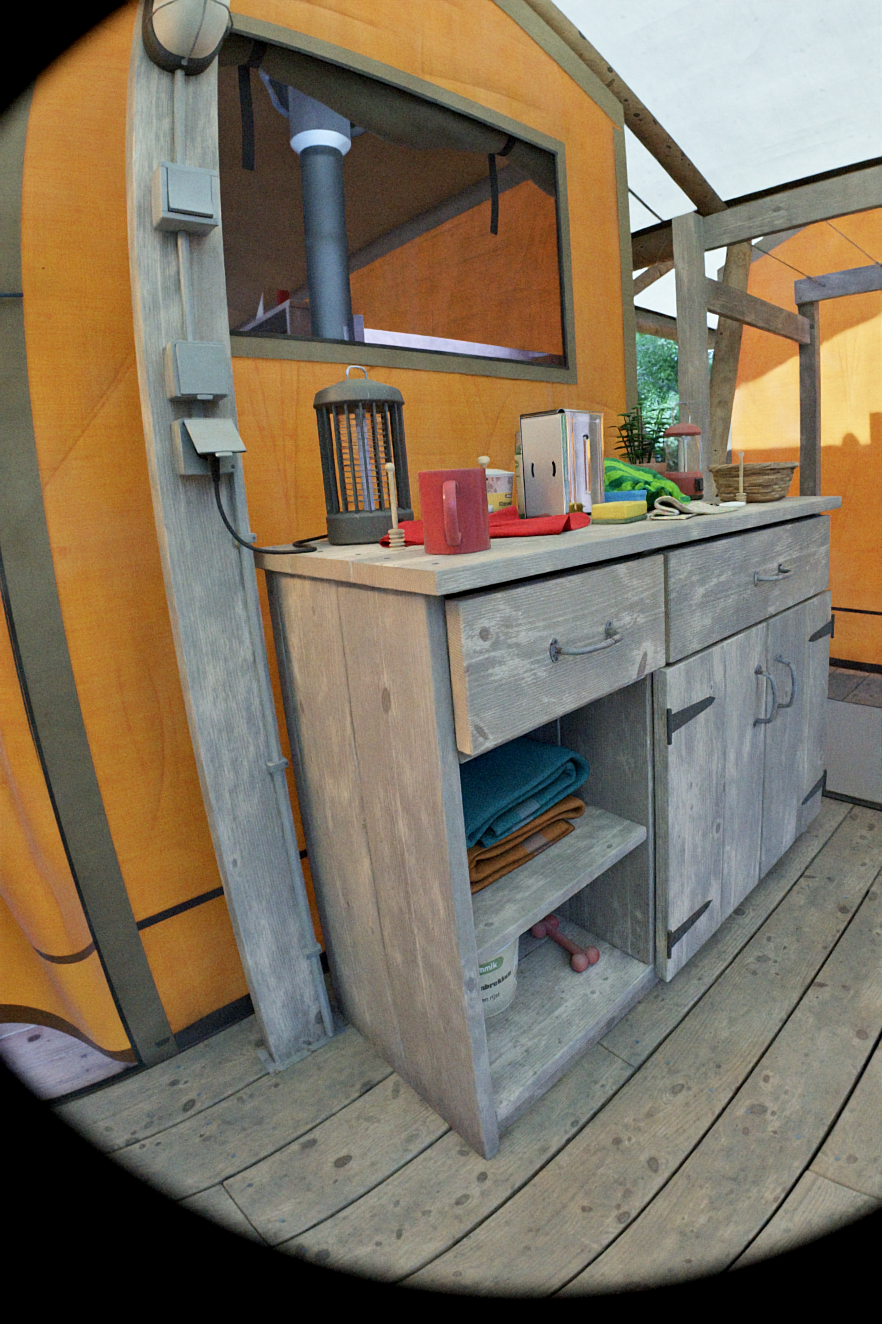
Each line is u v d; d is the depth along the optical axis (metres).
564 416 1.006
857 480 2.651
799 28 1.413
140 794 0.932
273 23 0.940
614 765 1.043
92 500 0.855
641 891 1.047
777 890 1.365
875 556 2.651
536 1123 0.858
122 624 0.899
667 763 0.975
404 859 0.779
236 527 0.868
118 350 0.858
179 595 0.819
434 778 0.693
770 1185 0.719
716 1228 0.665
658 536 0.872
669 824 0.994
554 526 0.860
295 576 0.862
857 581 2.725
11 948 0.854
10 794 0.758
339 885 0.951
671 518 0.997
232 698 0.883
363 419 0.879
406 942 0.822
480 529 0.719
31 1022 0.868
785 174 1.995
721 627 1.061
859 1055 0.916
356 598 0.749
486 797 0.888
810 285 2.256
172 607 0.829
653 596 0.900
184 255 0.762
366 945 0.923
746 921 1.275
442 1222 0.702
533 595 0.717
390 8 1.098
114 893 0.905
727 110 1.765
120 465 0.878
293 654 0.914
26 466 0.787
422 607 0.652
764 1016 1.025
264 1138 0.825
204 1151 0.787
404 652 0.692
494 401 1.396
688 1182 0.743
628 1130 0.836
